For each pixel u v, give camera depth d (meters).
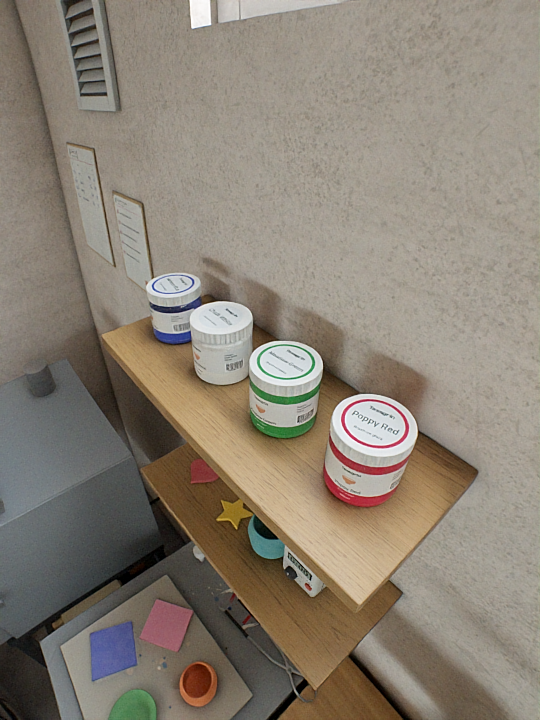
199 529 0.687
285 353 0.428
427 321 0.381
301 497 0.375
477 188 0.293
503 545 0.404
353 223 0.404
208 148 0.538
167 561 1.036
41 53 0.902
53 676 0.804
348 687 0.796
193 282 0.561
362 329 0.454
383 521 0.352
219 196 0.563
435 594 0.531
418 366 0.411
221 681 0.794
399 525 0.348
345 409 0.361
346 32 0.318
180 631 0.870
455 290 0.345
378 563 0.319
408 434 0.336
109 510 0.979
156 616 0.896
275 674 0.817
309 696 0.783
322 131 0.384
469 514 0.428
